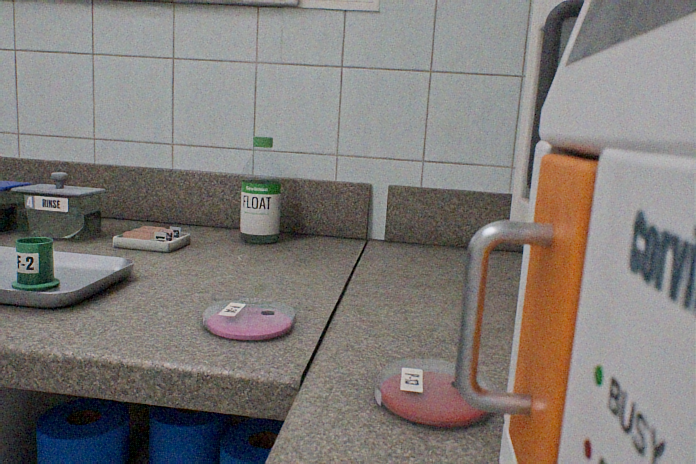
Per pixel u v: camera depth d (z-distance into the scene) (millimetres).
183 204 1075
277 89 1036
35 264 636
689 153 139
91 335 532
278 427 764
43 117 1098
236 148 1064
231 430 750
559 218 243
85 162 1097
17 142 1114
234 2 1002
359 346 545
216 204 1067
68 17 1060
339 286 740
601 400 181
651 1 188
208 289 693
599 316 189
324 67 1020
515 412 268
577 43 276
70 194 874
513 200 710
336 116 1032
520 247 1015
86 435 718
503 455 335
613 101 193
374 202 1049
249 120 1052
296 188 1044
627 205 172
